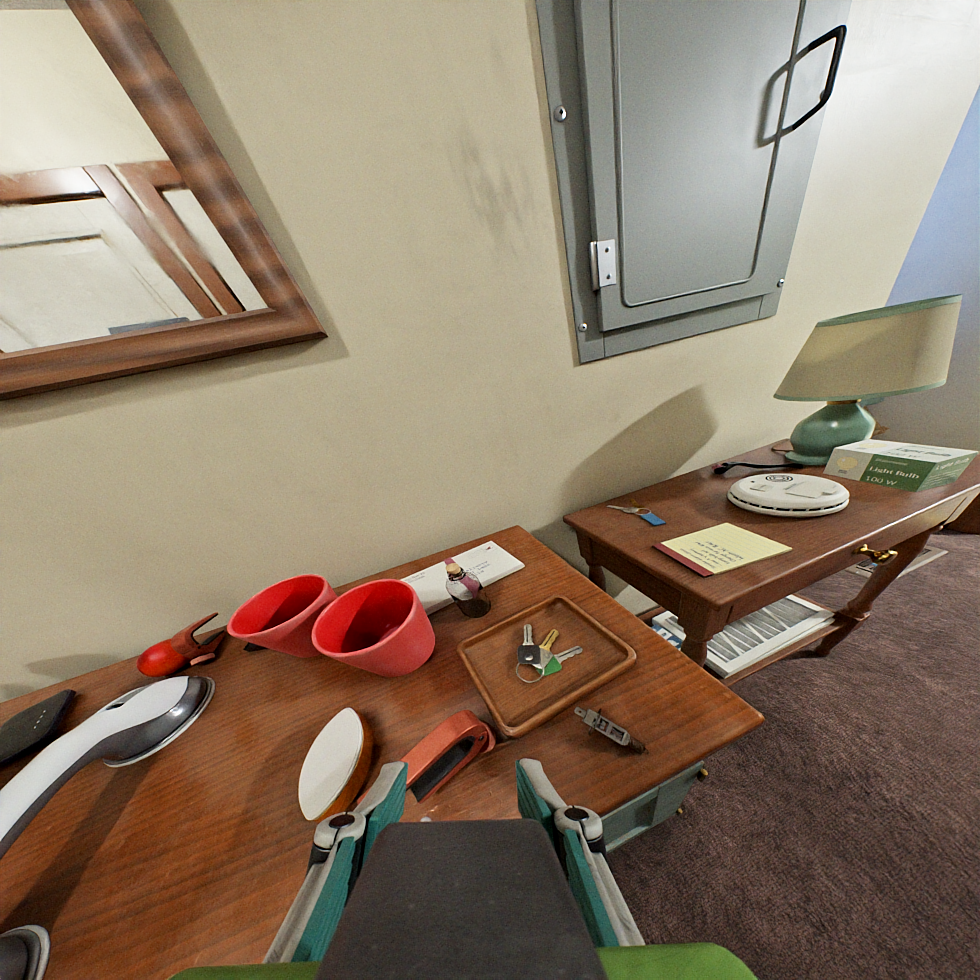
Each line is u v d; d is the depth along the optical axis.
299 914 0.079
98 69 0.209
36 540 0.351
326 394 0.369
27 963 0.178
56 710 0.355
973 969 0.430
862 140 0.419
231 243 0.270
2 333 0.259
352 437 0.405
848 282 0.540
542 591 0.375
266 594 0.374
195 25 0.221
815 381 0.458
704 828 0.603
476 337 0.390
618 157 0.328
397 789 0.137
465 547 0.513
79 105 0.214
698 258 0.415
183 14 0.218
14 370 0.269
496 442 0.478
